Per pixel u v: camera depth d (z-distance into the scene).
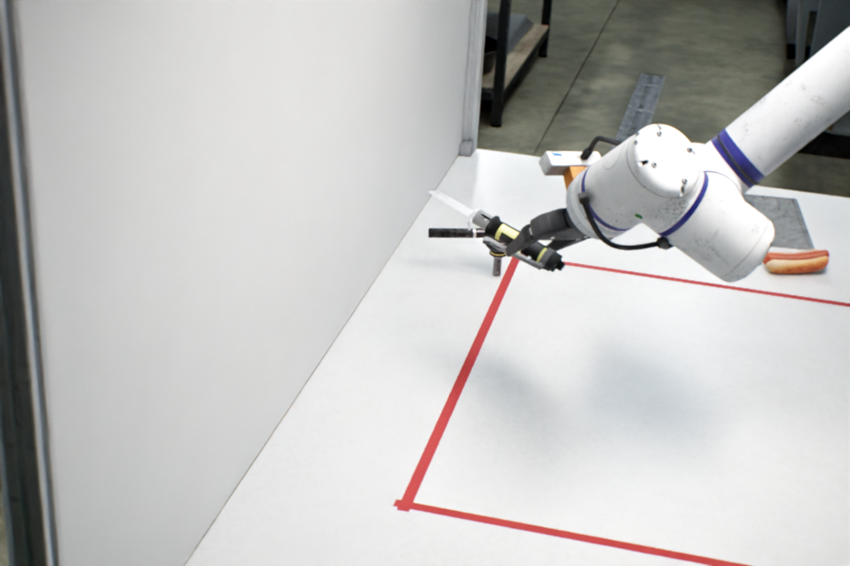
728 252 1.664
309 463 1.737
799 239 2.523
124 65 1.178
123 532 1.337
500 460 1.768
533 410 1.892
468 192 2.656
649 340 2.110
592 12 7.271
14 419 1.053
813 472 1.783
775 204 2.685
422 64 2.372
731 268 1.678
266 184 1.615
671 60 6.454
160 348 1.360
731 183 1.738
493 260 2.291
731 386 1.987
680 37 6.874
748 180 1.771
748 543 1.628
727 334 2.144
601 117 5.571
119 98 1.178
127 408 1.300
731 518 1.675
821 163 5.188
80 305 1.164
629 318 2.178
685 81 6.134
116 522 1.316
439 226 2.488
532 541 1.608
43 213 1.072
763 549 1.619
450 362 2.008
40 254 1.078
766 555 1.608
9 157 0.951
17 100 0.951
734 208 1.661
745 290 2.301
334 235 1.959
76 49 1.086
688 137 5.392
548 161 1.777
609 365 2.026
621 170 1.634
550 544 1.605
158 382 1.369
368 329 2.092
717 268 1.687
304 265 1.829
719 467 1.782
